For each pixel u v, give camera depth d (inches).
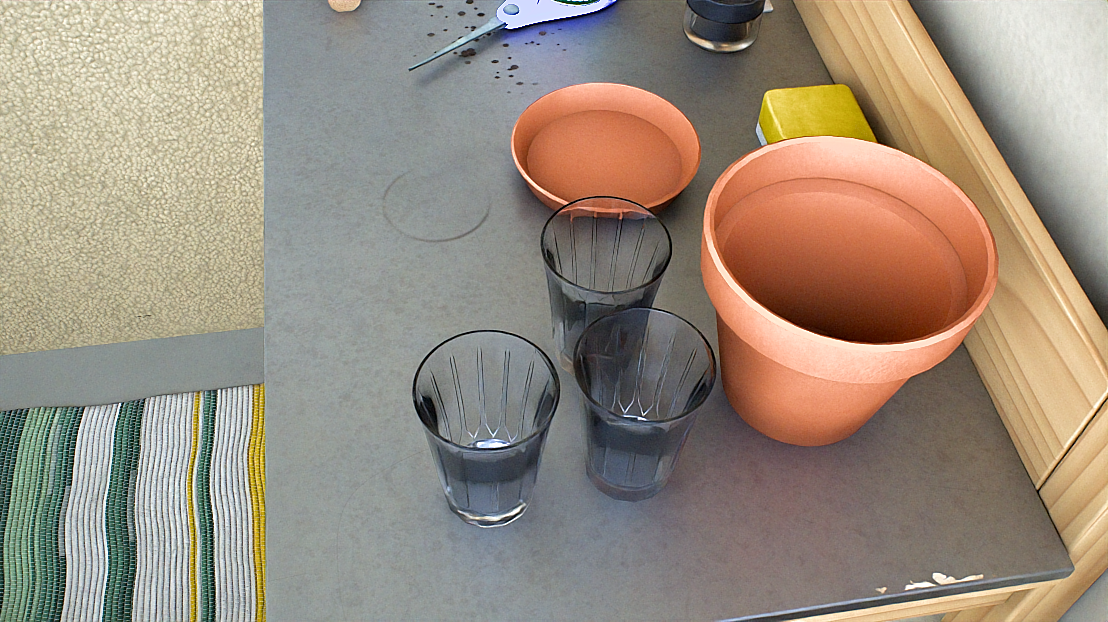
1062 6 24.73
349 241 28.50
